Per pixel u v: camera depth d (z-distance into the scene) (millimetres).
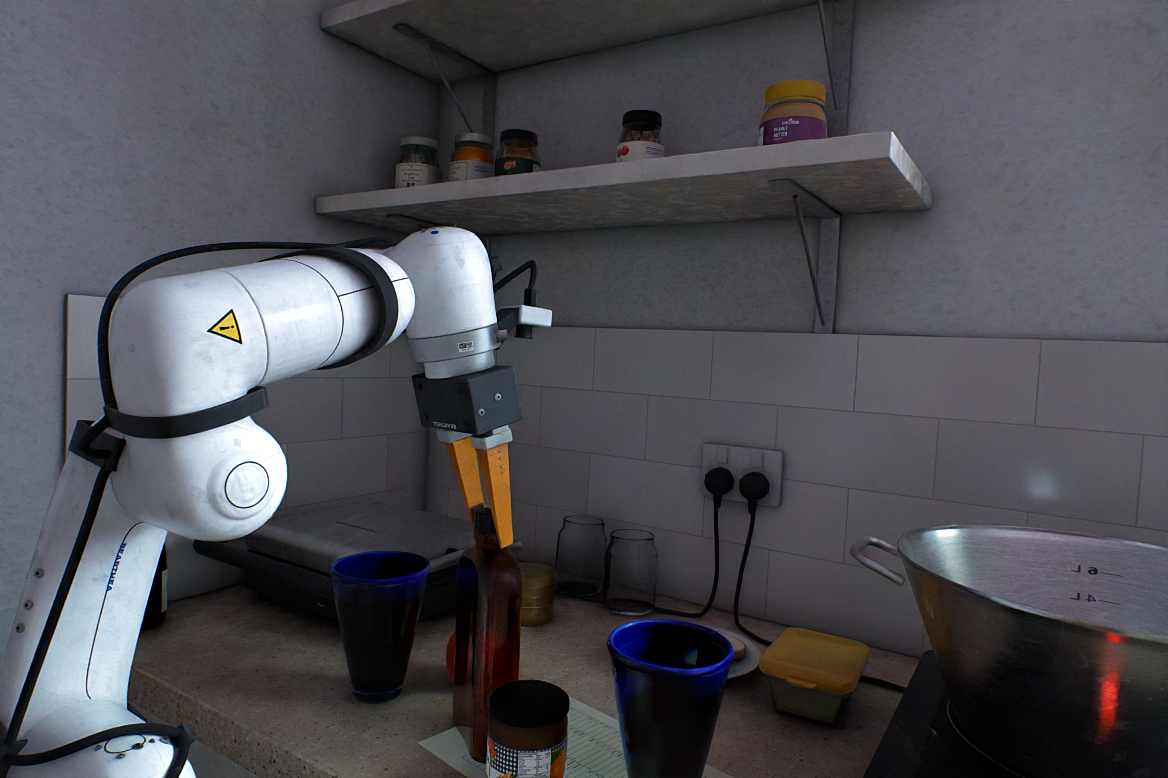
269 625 920
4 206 807
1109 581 706
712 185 827
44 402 852
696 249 1073
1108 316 808
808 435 981
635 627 615
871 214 941
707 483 1028
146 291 418
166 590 910
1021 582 730
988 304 871
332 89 1151
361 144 1204
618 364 1139
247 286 451
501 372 610
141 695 782
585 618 995
